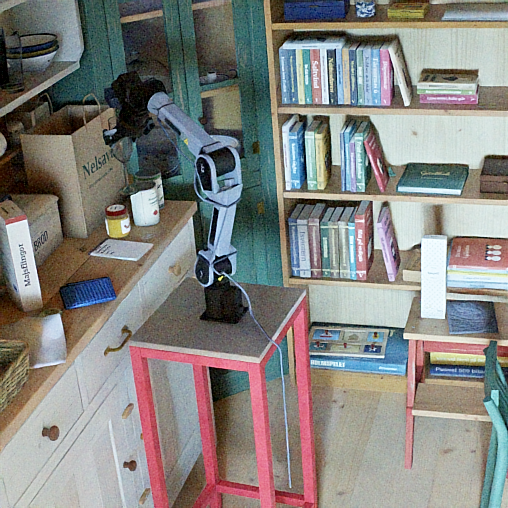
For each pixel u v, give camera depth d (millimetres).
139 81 2357
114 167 2829
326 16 2974
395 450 3158
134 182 3035
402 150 3325
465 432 3213
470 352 3155
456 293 3206
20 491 1979
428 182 3140
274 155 3259
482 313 2982
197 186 3154
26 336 2165
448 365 3361
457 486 2968
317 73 3050
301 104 3103
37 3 2692
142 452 2616
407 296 3567
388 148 3336
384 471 3065
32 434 2019
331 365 3472
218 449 3241
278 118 3114
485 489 2786
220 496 2908
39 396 2010
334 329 3632
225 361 2242
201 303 2458
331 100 3069
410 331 2957
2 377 1902
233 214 2231
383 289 3582
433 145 3286
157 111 2265
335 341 3551
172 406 2842
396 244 3369
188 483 3089
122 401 2468
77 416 2222
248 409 3439
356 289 3613
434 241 2903
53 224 2620
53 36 2665
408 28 3135
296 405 3438
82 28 2790
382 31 3163
